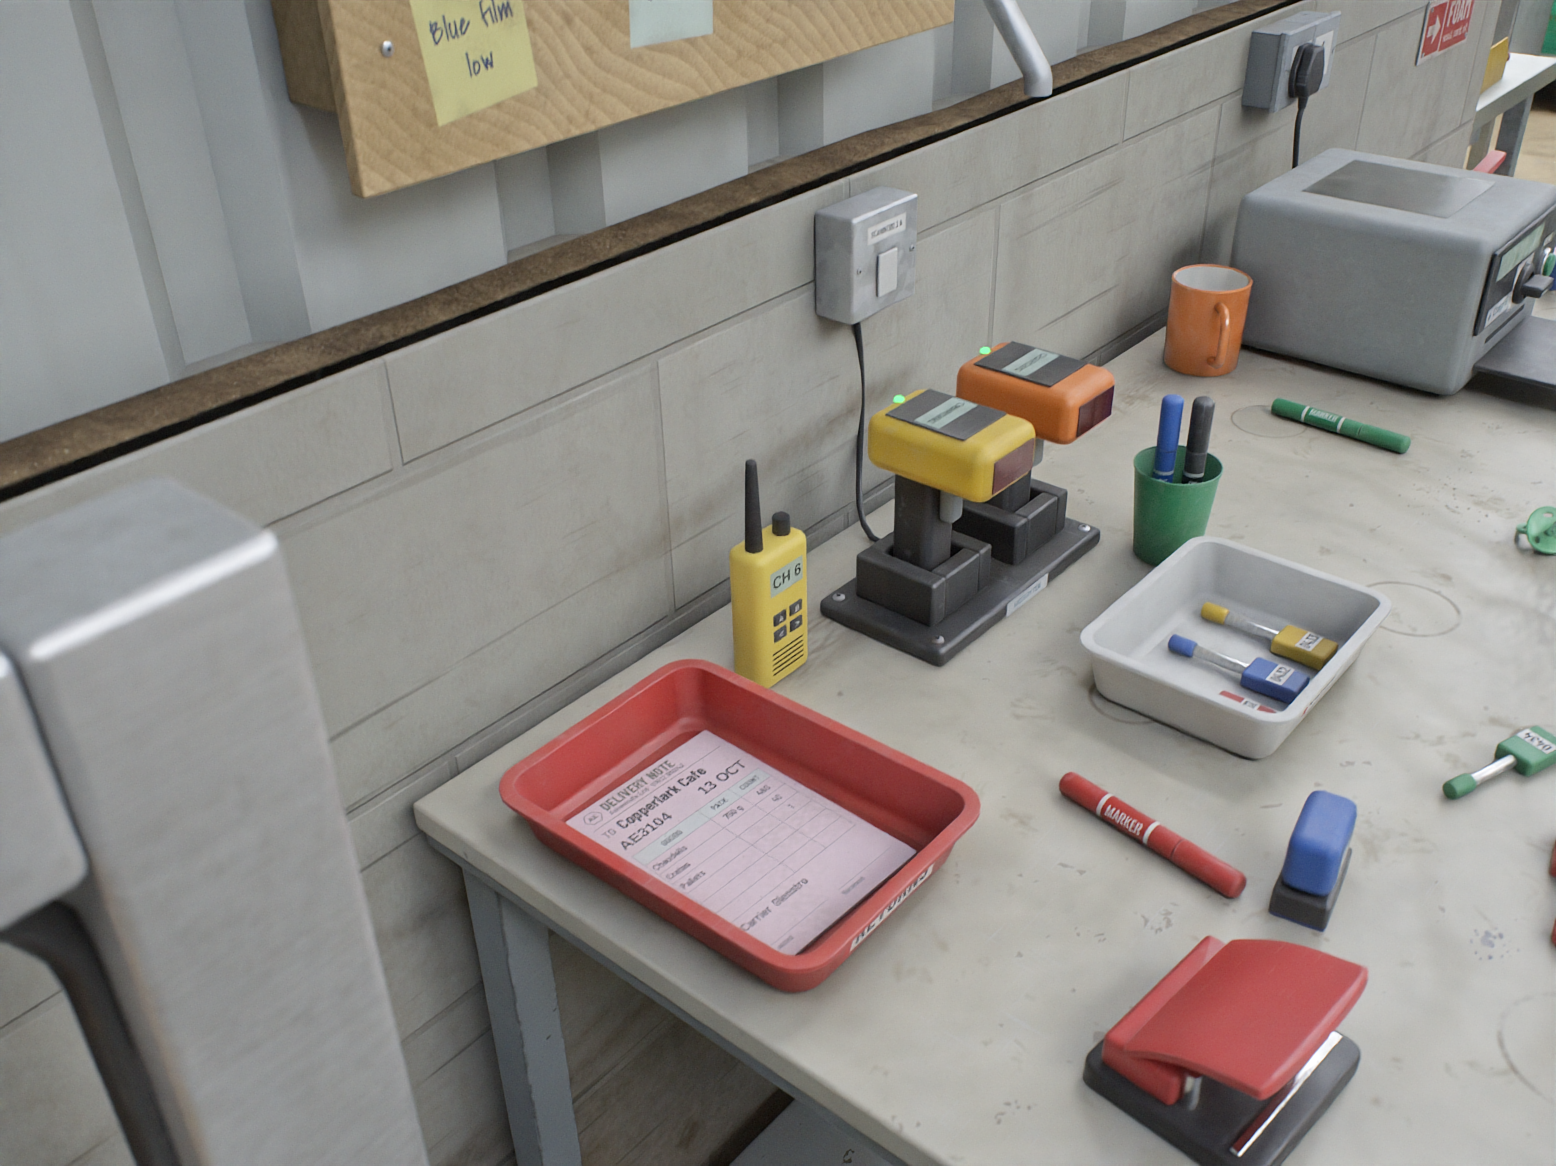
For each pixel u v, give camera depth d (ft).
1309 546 4.062
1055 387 3.625
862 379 4.130
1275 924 2.854
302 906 1.374
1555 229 4.986
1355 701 3.456
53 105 2.402
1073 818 3.129
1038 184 4.517
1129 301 5.285
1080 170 4.689
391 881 3.351
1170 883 2.956
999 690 3.524
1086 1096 2.522
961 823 2.905
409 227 3.020
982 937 2.842
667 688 3.370
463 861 3.204
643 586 3.693
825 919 2.860
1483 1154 2.408
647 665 3.645
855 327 4.002
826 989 2.739
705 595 3.908
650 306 3.368
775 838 3.061
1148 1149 2.430
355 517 2.919
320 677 2.988
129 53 2.557
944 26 4.354
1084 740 3.354
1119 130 4.798
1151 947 2.811
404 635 3.126
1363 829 3.080
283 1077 1.431
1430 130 7.236
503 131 2.817
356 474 2.885
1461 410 4.768
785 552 3.392
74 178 2.467
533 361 3.146
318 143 2.796
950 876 2.987
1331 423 4.623
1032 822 3.121
